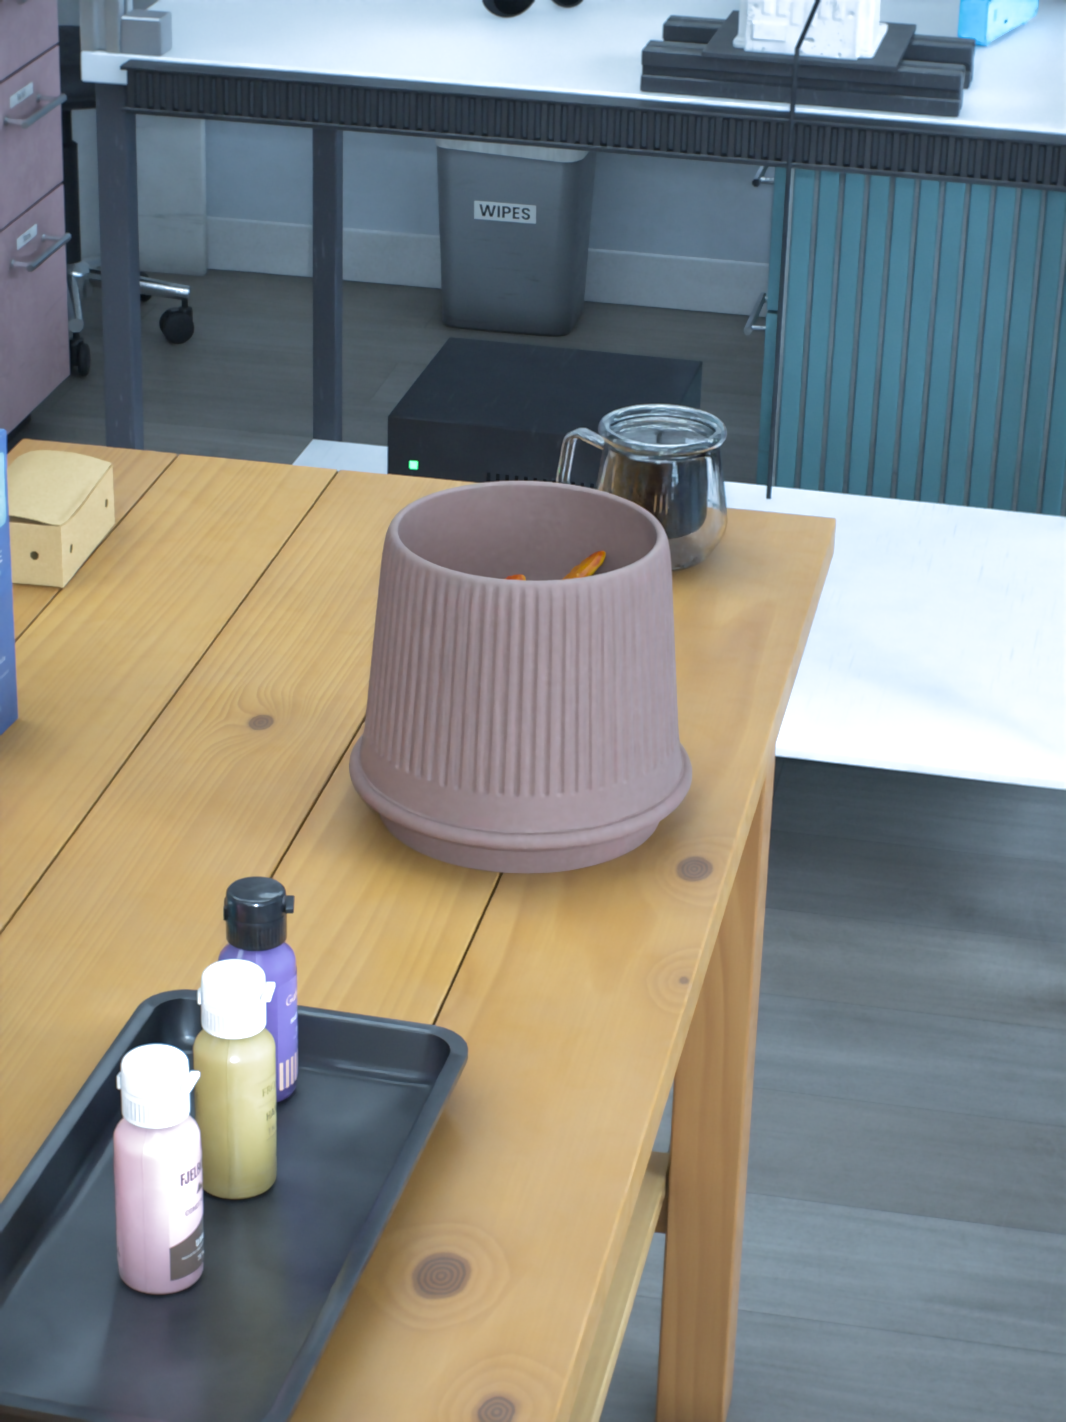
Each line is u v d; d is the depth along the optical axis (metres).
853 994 3.182
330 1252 1.425
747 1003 2.359
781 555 2.207
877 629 3.453
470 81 2.920
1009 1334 2.668
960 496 4.054
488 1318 1.390
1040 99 2.921
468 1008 1.633
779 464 4.085
